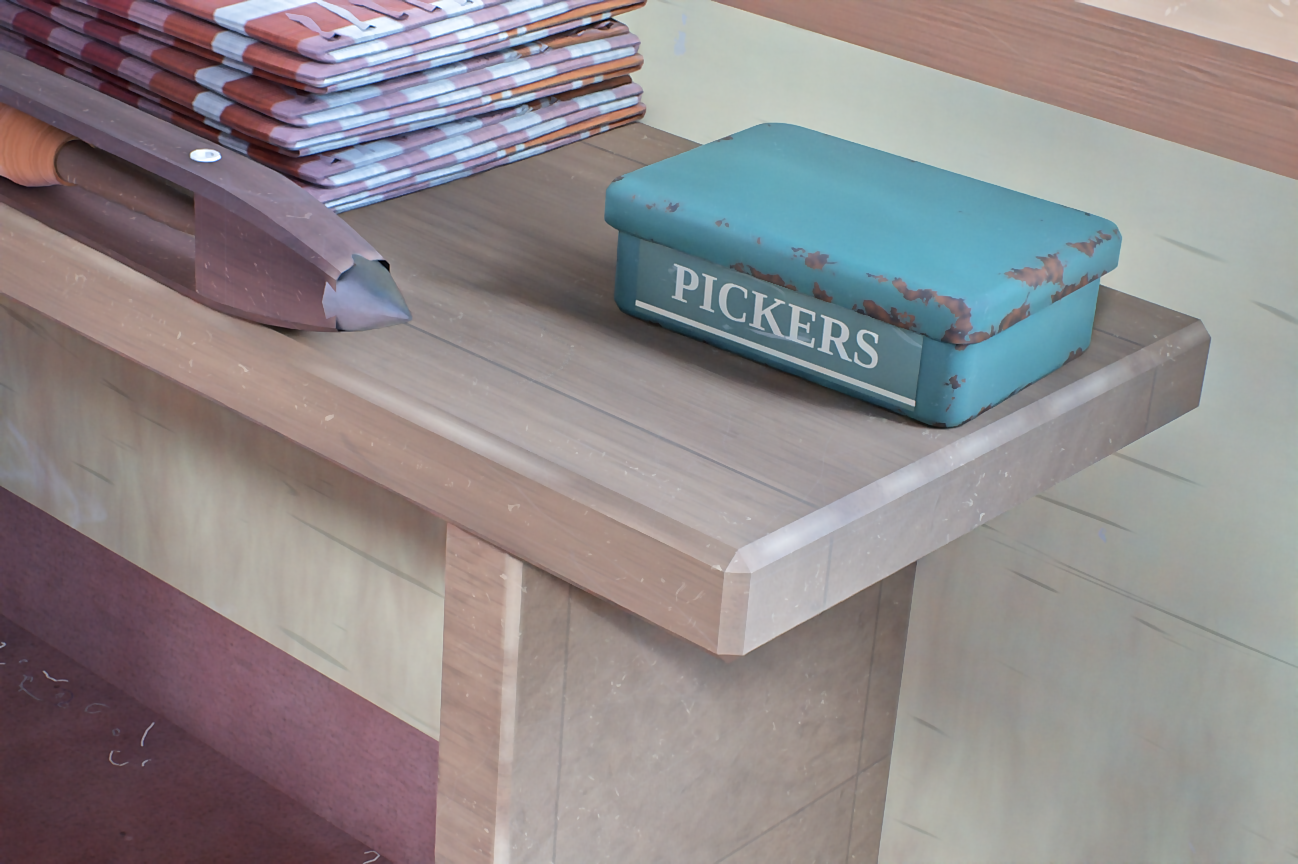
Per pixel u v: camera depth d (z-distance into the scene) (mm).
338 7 839
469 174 886
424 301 782
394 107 848
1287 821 1003
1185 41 193
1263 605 980
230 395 770
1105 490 1016
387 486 730
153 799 1473
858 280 714
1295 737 988
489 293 791
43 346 1524
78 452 1532
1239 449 967
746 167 785
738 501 671
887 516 690
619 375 741
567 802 788
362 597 1379
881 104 1036
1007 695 1083
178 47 855
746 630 654
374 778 1421
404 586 1350
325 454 746
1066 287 738
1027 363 743
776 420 720
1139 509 1007
